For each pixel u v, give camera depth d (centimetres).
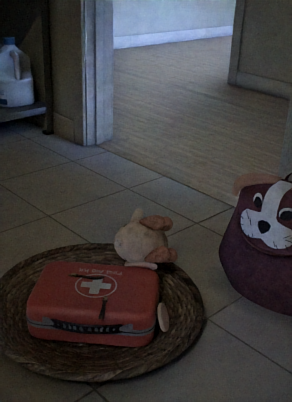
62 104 207.9
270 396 93.5
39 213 152.4
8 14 218.5
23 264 119.5
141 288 106.0
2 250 133.5
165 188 171.9
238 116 249.7
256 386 95.5
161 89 290.7
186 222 151.2
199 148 207.6
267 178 108.7
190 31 446.5
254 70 293.8
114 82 300.8
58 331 100.4
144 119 239.2
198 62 363.6
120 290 105.1
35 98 221.5
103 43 191.4
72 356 99.4
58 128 212.7
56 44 199.4
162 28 424.7
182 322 106.7
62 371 90.1
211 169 188.3
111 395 92.2
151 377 96.4
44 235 141.2
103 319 98.5
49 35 201.1
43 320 99.6
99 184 172.5
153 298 103.4
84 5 180.8
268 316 113.9
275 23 276.1
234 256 116.4
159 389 93.9
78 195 164.4
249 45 291.6
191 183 175.4
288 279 108.6
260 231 106.9
